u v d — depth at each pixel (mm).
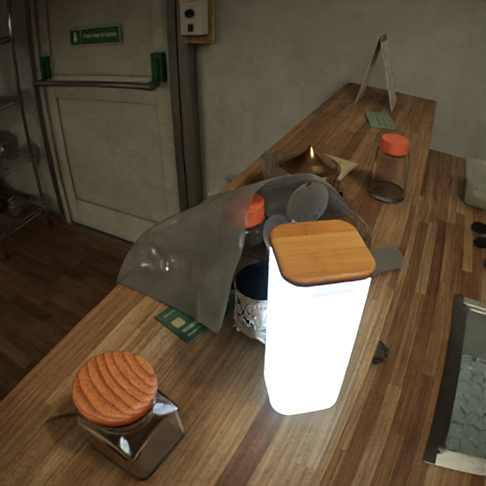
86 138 2091
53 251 2314
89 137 2076
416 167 746
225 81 1574
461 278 728
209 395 363
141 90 1743
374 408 517
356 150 799
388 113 1009
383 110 1027
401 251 535
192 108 1657
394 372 565
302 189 436
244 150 1718
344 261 263
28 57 1982
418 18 1105
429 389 534
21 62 2030
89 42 1707
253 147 1691
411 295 695
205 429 334
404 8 1107
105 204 2314
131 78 1729
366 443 474
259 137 1653
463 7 1004
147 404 259
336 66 1346
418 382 546
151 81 1618
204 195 1958
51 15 1722
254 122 1623
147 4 1487
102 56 1740
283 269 258
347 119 950
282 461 308
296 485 290
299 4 1264
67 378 370
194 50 1539
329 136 855
